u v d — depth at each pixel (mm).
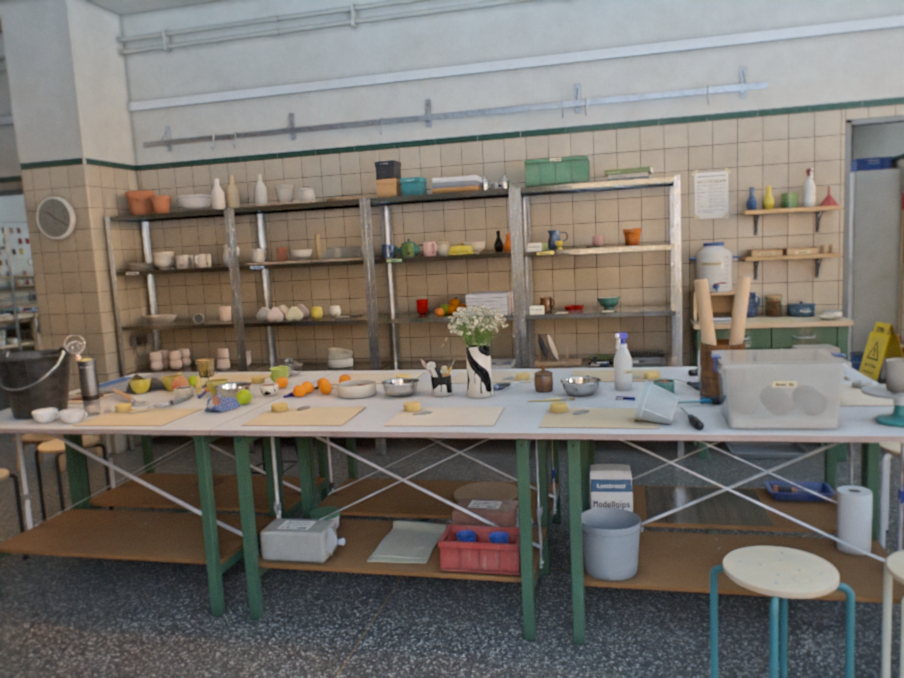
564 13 4832
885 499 3111
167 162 5646
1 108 5927
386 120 5045
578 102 4737
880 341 6015
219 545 3064
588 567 2609
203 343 5791
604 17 4778
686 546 2813
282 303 5586
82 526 3374
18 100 5229
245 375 3918
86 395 3061
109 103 5438
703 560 2684
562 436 2414
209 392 3492
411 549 2908
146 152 5679
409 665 2488
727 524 3002
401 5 5071
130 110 5634
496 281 5180
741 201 4737
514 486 3561
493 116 5029
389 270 5320
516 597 2927
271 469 3347
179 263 5277
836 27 4457
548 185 4623
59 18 5065
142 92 5617
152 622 2879
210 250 5666
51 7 5067
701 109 4718
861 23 4423
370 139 5252
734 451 4716
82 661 2621
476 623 2742
